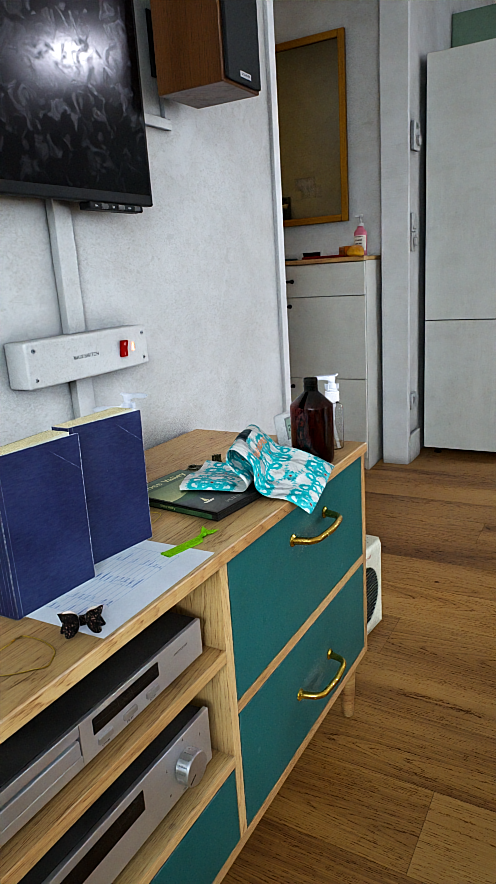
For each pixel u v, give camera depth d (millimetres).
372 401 3040
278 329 1828
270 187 1726
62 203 1067
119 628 641
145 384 1321
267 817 1153
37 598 686
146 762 757
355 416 3013
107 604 689
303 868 1050
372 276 2912
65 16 975
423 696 1446
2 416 1014
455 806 1150
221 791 856
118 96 1088
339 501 1166
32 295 1048
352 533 1241
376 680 1513
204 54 1159
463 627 1707
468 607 1803
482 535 2264
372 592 1679
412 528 2362
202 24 1147
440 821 1121
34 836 575
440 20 3087
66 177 999
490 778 1207
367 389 2971
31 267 1042
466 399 3102
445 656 1587
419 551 2171
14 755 594
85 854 653
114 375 1236
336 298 2912
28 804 577
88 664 600
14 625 659
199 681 786
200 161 1434
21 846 565
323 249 3143
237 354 1637
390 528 2374
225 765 866
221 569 813
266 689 954
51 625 655
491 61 2696
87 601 698
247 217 1632
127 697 693
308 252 3186
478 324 2987
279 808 1170
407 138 2734
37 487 672
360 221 2900
